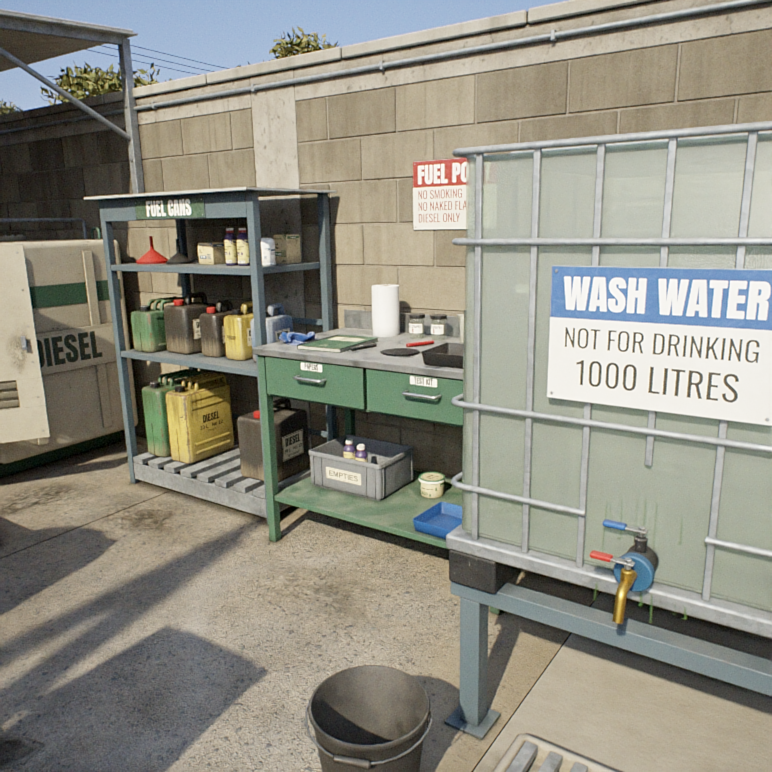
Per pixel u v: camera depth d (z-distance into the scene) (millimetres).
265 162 3611
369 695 1825
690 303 1372
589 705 2044
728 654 1540
